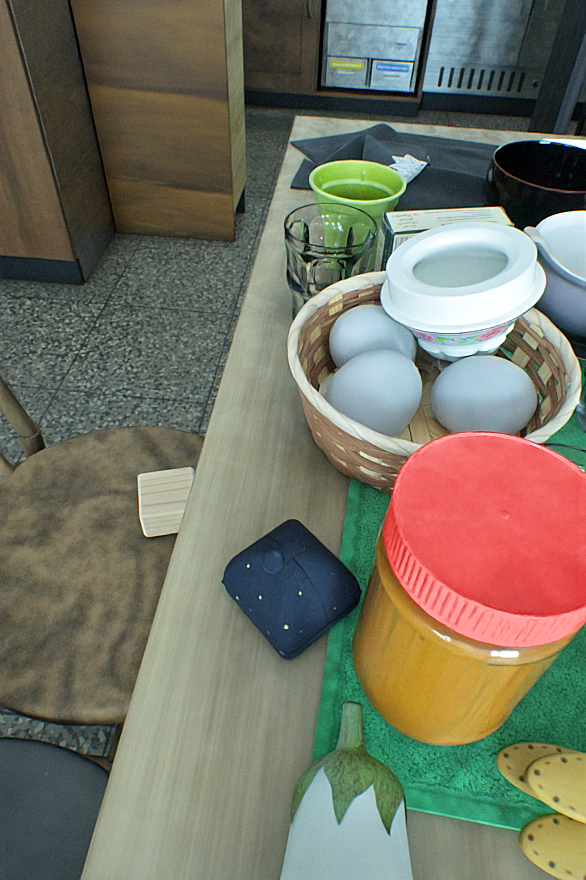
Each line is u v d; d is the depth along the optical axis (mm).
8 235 1793
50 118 1603
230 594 358
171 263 2017
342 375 409
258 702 319
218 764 298
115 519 756
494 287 378
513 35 2813
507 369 409
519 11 2745
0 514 753
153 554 723
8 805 538
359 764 256
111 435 851
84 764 560
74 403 1537
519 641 204
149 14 1647
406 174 719
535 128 1945
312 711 317
